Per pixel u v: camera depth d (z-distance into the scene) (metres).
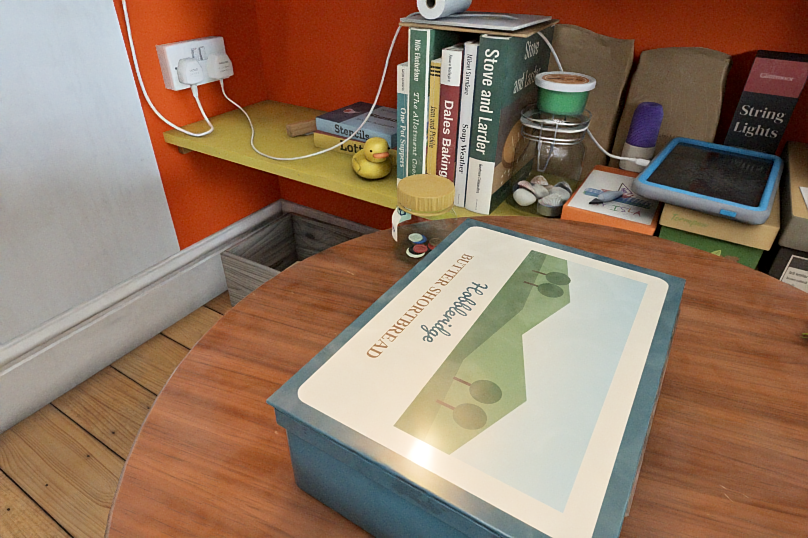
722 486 0.308
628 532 0.284
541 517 0.212
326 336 0.420
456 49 0.698
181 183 1.157
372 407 0.261
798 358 0.404
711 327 0.435
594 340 0.306
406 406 0.261
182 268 1.211
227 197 1.285
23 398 0.974
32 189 0.897
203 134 1.048
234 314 0.443
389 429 0.249
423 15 0.691
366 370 0.283
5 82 0.817
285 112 1.205
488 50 0.651
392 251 0.534
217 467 0.316
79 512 0.830
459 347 0.299
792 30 0.706
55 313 0.998
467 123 0.719
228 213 1.304
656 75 0.770
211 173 1.220
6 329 0.930
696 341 0.419
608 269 0.371
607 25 0.822
